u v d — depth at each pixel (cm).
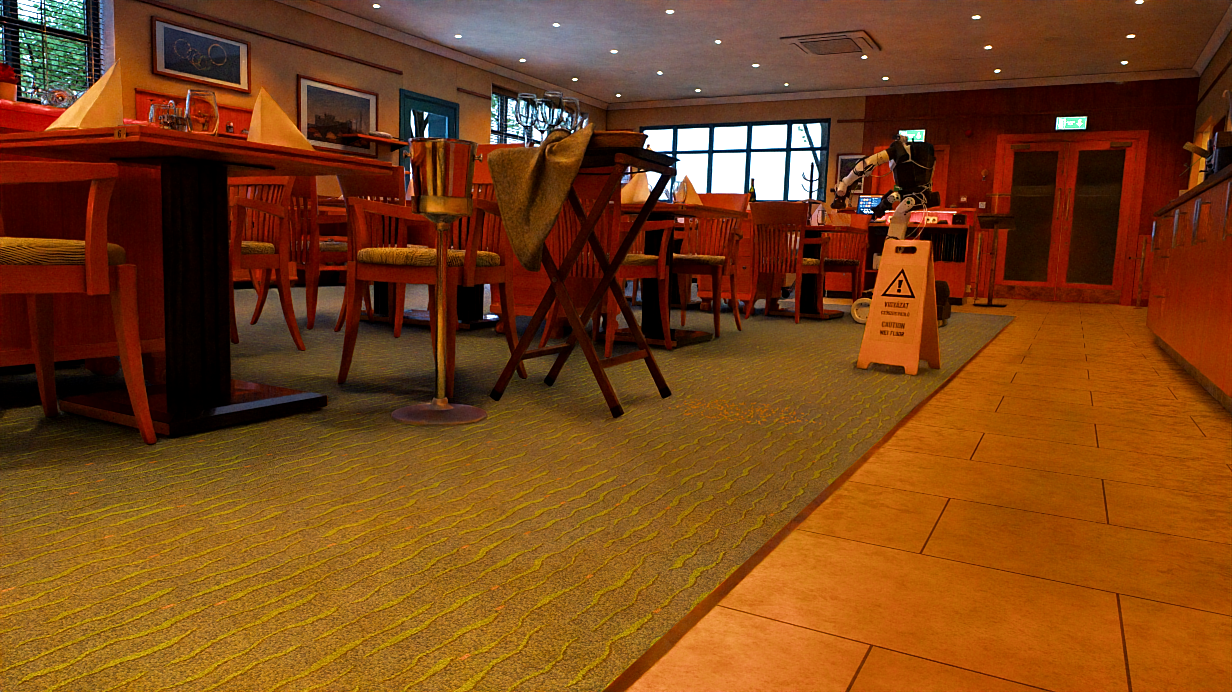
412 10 891.8
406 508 160.0
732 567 136.1
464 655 103.9
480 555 137.4
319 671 98.9
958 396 314.9
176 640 105.1
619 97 1363.8
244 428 221.0
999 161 1140.5
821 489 183.3
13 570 124.6
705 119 1347.2
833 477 193.6
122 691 93.0
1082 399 318.4
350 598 119.2
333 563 131.7
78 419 224.4
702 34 947.3
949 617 120.1
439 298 240.1
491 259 295.3
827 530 156.1
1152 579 137.6
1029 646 111.9
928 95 1179.6
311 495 165.9
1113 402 314.0
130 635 105.9
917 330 368.6
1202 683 103.7
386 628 110.4
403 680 97.5
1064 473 205.0
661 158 263.3
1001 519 166.6
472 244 275.2
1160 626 119.7
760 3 821.5
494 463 195.0
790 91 1261.1
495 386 271.8
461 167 231.4
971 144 1157.4
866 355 380.7
